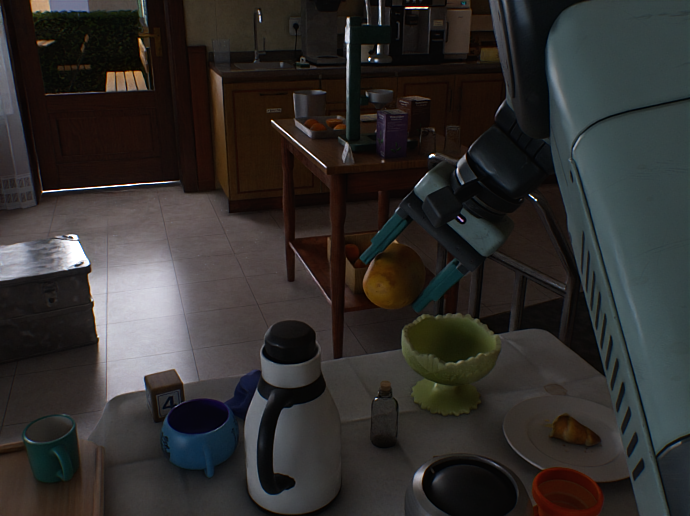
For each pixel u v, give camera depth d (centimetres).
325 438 82.2
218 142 443.8
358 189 241.9
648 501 18.4
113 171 482.9
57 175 472.4
